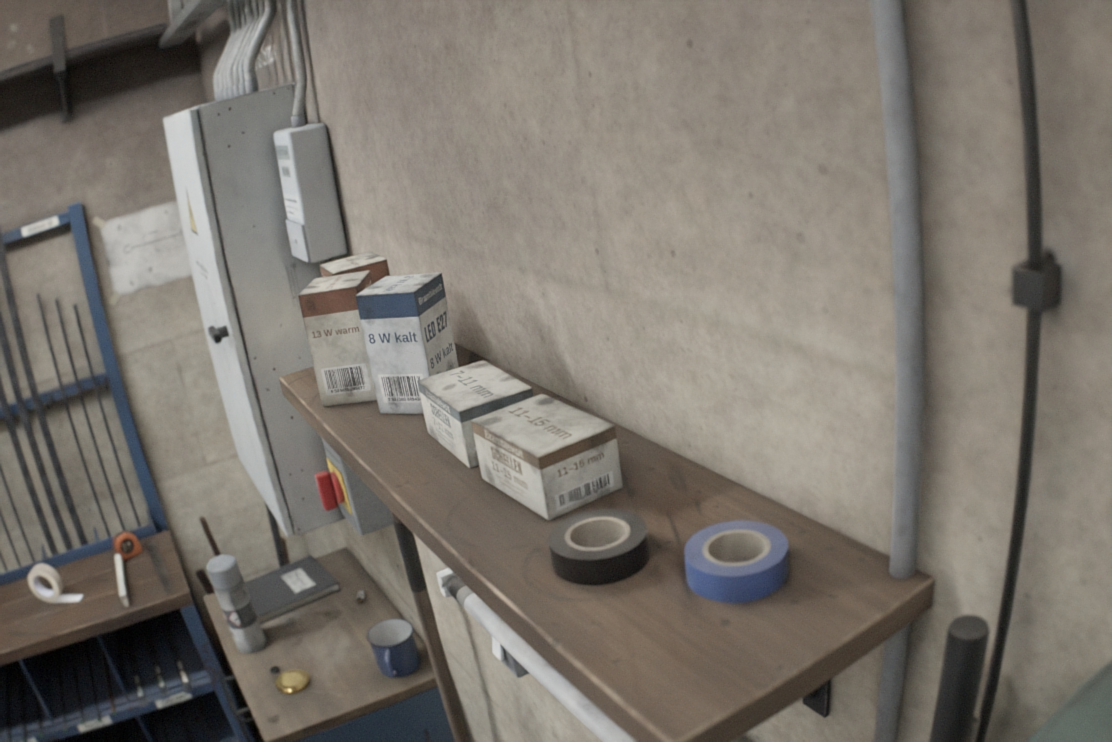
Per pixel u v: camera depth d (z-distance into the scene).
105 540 2.138
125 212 2.153
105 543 2.139
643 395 0.727
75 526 2.131
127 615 1.848
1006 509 0.436
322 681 1.551
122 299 2.200
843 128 0.466
